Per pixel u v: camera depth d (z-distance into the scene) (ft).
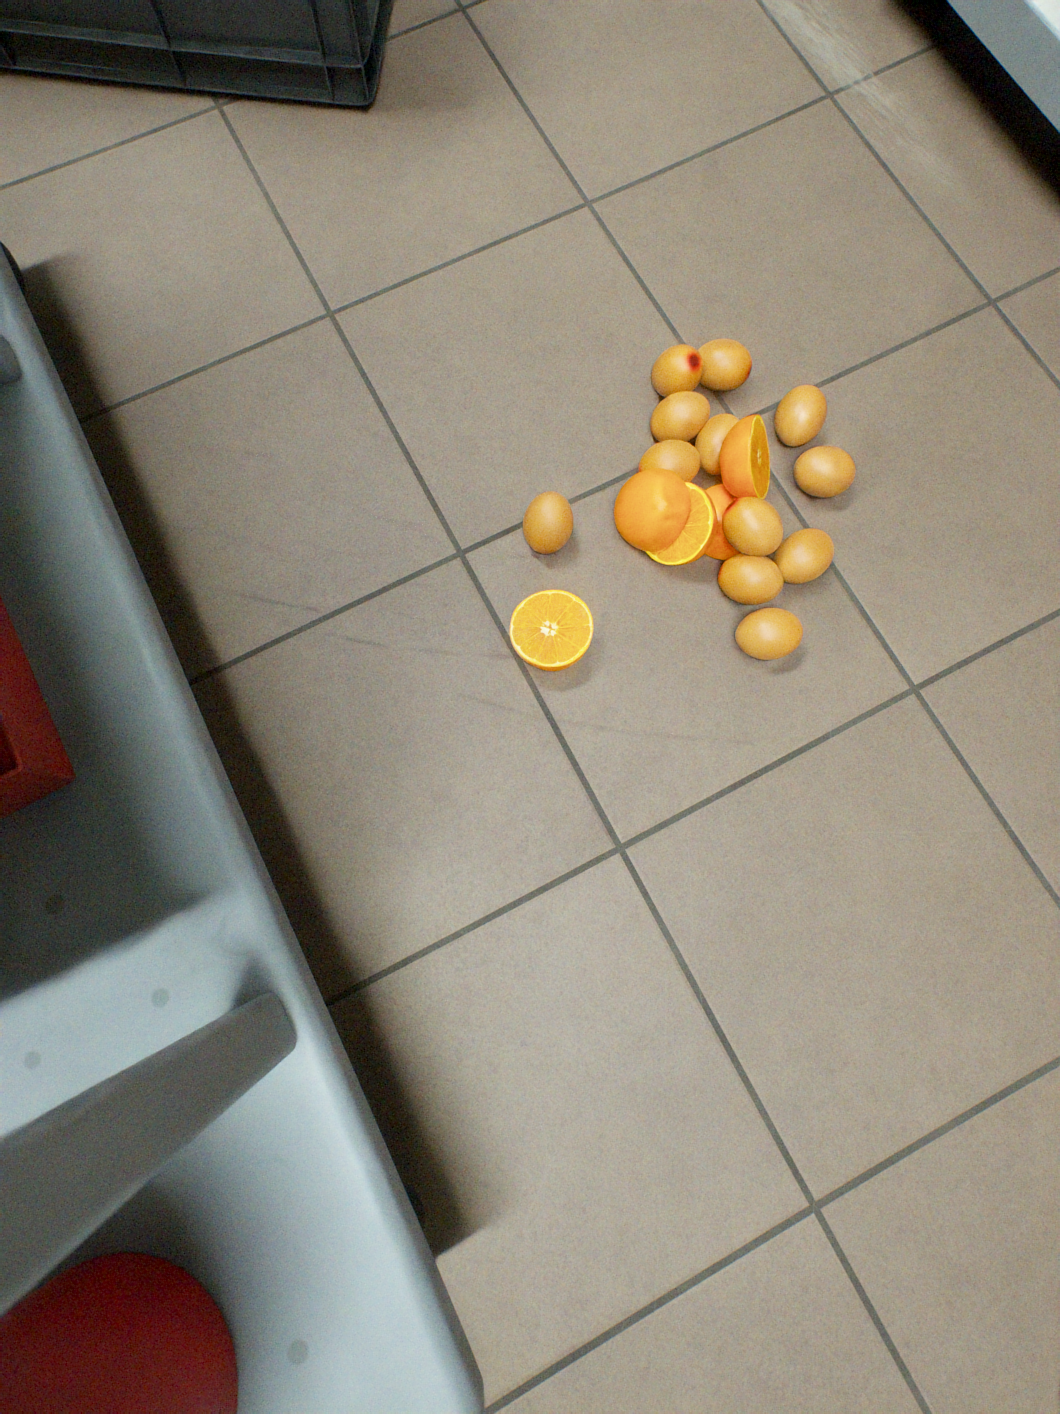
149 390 2.168
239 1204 1.195
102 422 2.144
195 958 1.286
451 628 1.985
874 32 2.470
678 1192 1.661
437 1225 1.649
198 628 1.990
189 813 1.346
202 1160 1.211
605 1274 1.624
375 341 2.203
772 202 2.315
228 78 2.386
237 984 1.275
